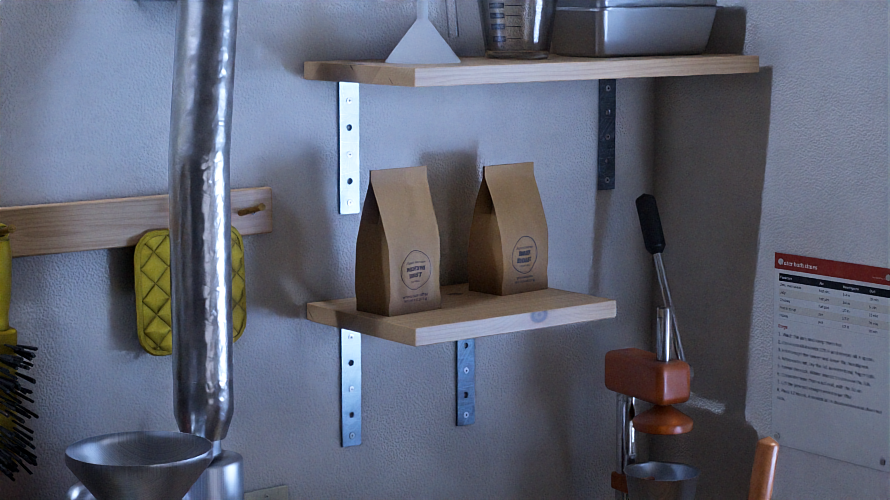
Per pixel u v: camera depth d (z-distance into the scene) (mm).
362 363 2591
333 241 2538
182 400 2222
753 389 2768
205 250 2192
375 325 2400
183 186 2182
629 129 2853
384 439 2628
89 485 1976
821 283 2647
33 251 2251
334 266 2544
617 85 2828
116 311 2347
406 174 2450
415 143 2606
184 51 2197
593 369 2861
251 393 2484
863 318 2593
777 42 2674
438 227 2647
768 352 2739
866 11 2545
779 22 2668
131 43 2319
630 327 2899
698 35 2674
